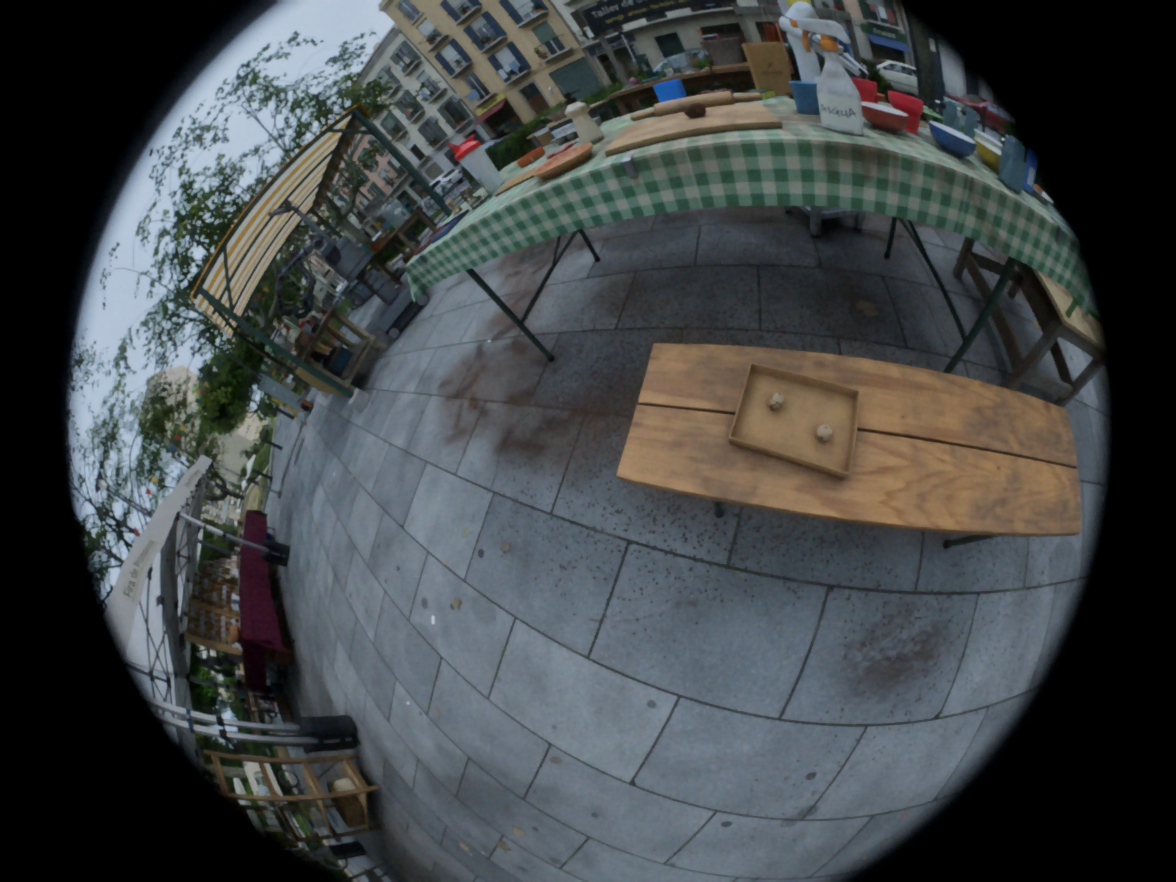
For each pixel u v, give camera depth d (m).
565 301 1.493
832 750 0.258
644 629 0.696
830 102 0.168
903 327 0.634
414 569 1.179
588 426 1.079
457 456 1.351
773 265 1.007
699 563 0.718
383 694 0.919
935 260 0.582
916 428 0.253
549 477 1.060
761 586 0.614
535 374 1.336
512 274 1.970
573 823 0.371
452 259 0.780
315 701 1.128
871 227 0.817
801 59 0.299
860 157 0.197
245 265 1.485
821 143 0.219
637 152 0.398
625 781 0.449
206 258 2.252
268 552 2.148
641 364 1.093
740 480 0.366
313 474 2.693
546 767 0.545
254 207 0.963
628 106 2.643
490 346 1.636
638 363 1.101
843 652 0.415
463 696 0.786
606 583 0.805
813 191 0.302
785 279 0.952
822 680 0.405
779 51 0.246
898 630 0.350
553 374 1.282
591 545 0.880
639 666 0.647
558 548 0.923
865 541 0.517
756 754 0.366
